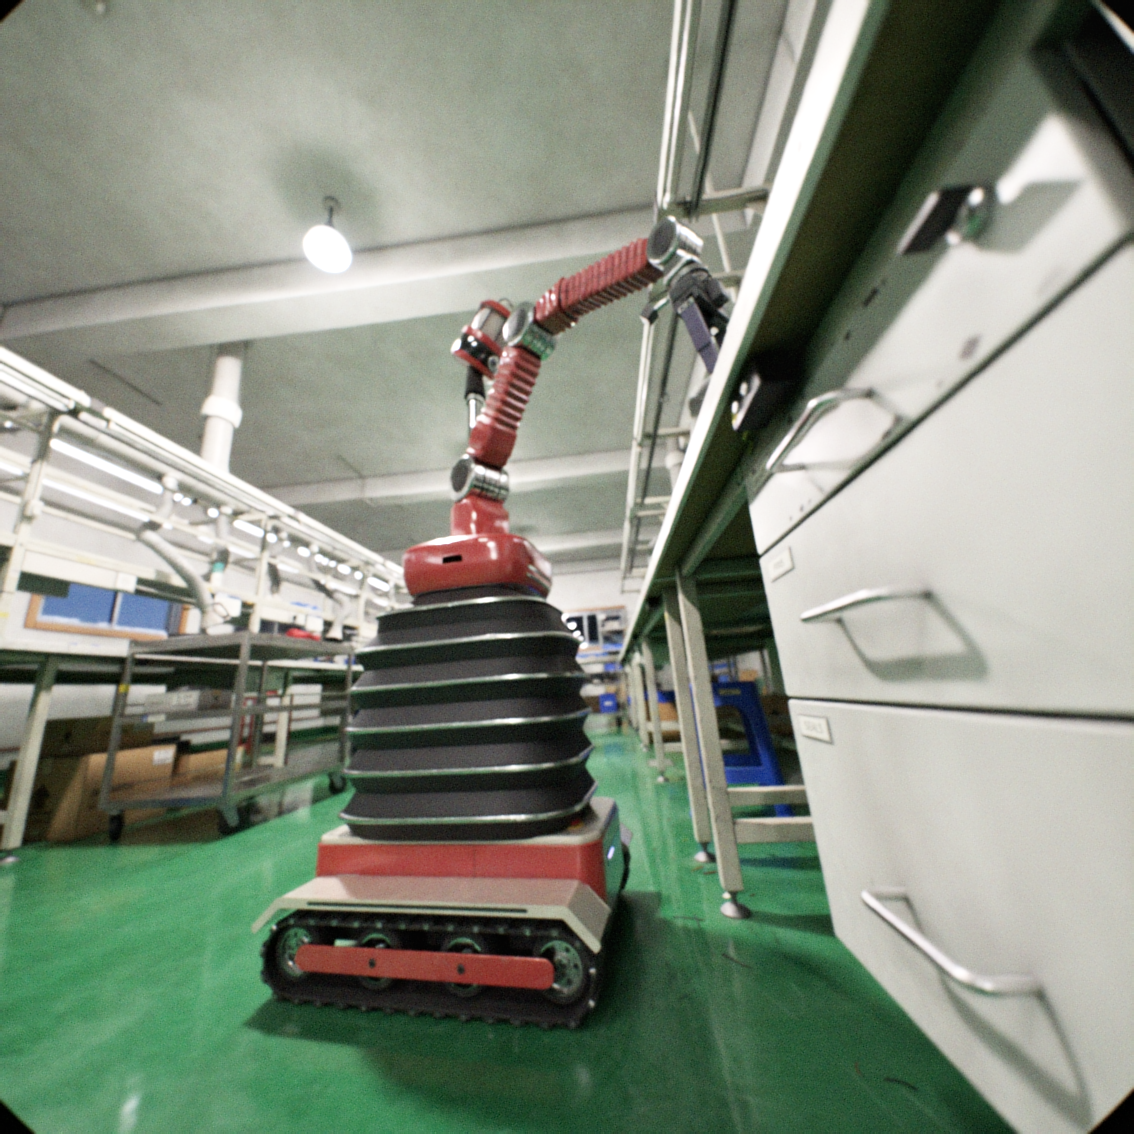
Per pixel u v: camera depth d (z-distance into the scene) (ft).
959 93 0.759
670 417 17.012
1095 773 0.622
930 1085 1.708
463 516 3.595
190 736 18.667
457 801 2.751
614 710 17.426
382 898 2.483
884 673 1.077
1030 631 0.701
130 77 7.037
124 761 7.047
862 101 0.793
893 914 0.969
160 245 9.669
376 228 9.600
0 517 13.360
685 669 4.443
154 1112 1.797
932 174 0.836
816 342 1.292
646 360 6.826
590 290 3.068
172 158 8.171
